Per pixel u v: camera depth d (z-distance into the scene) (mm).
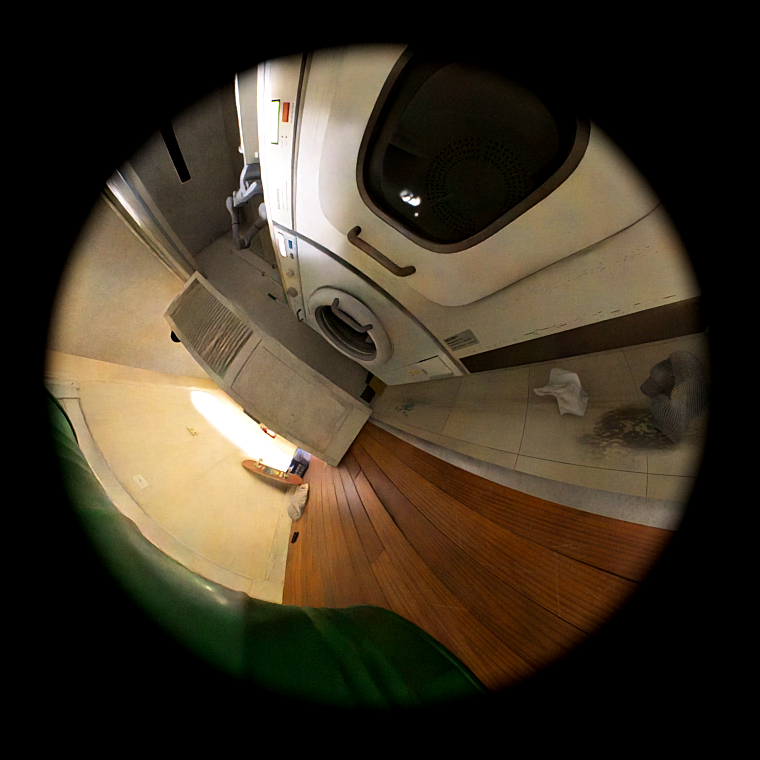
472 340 301
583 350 113
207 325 599
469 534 151
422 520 246
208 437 913
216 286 643
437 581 107
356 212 144
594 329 77
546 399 180
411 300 309
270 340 732
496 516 142
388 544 246
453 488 252
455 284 188
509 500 144
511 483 160
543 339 175
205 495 435
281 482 1304
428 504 269
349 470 705
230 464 918
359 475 598
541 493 105
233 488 717
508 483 165
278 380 753
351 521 407
